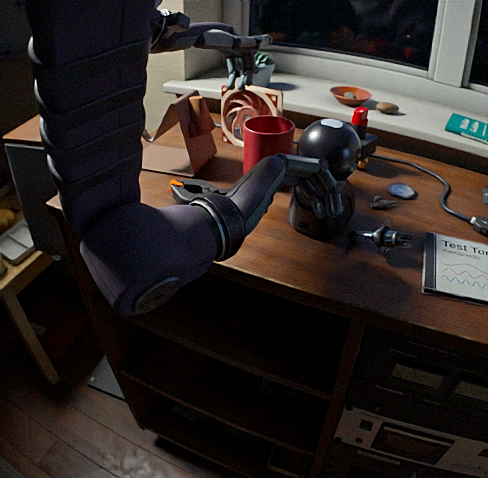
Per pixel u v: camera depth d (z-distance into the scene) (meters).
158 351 0.953
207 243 0.359
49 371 1.227
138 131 0.279
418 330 0.472
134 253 0.308
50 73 0.188
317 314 0.770
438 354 0.512
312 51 1.001
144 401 1.067
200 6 0.908
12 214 1.125
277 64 1.040
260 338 0.719
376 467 0.744
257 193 0.401
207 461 1.122
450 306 0.491
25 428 1.107
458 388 0.533
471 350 0.458
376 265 0.547
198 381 0.907
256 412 0.854
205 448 1.042
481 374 0.503
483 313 0.482
